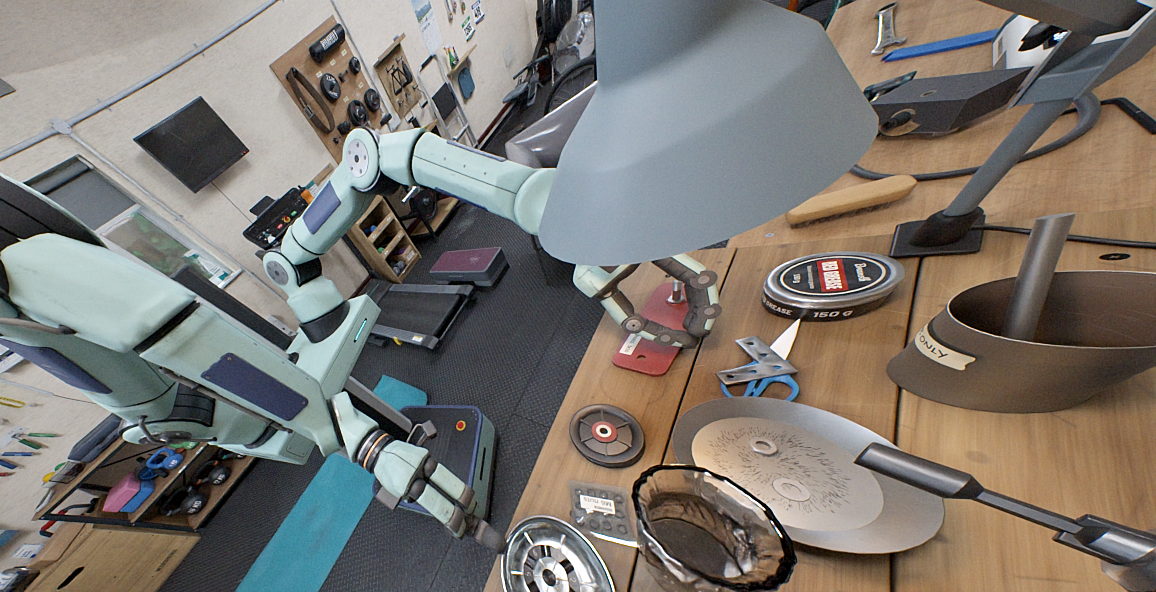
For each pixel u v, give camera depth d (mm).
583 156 159
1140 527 257
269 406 360
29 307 257
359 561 1482
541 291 1936
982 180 344
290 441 640
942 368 300
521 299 1991
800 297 384
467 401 1707
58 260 259
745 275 470
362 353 2697
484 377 1748
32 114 1792
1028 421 296
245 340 339
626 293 553
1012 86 472
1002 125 486
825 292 376
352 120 2859
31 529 2066
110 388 413
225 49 2244
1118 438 278
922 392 322
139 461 2184
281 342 944
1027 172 441
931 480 168
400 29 3110
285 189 2613
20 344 315
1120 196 395
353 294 3212
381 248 2943
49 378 1969
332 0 2649
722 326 441
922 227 385
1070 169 426
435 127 2993
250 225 2275
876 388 341
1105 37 462
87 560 1926
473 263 2231
